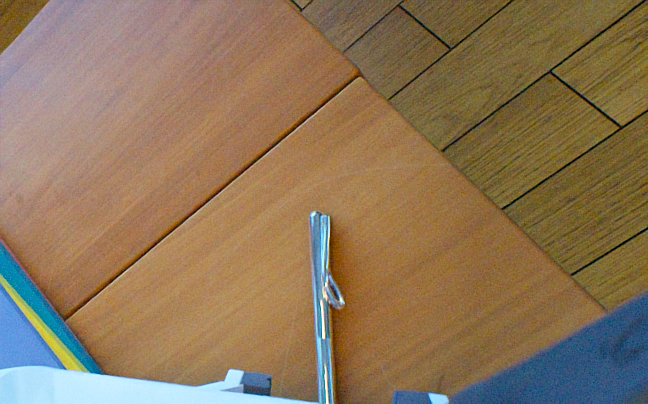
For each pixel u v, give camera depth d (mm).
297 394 301
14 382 203
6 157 443
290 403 188
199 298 339
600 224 830
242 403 188
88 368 353
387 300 286
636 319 74
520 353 254
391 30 1029
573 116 867
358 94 310
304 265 310
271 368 310
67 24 432
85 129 406
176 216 356
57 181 412
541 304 253
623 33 852
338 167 309
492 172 911
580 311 245
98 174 393
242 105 345
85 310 380
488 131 923
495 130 918
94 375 213
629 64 843
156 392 197
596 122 852
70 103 417
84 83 413
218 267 336
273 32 342
